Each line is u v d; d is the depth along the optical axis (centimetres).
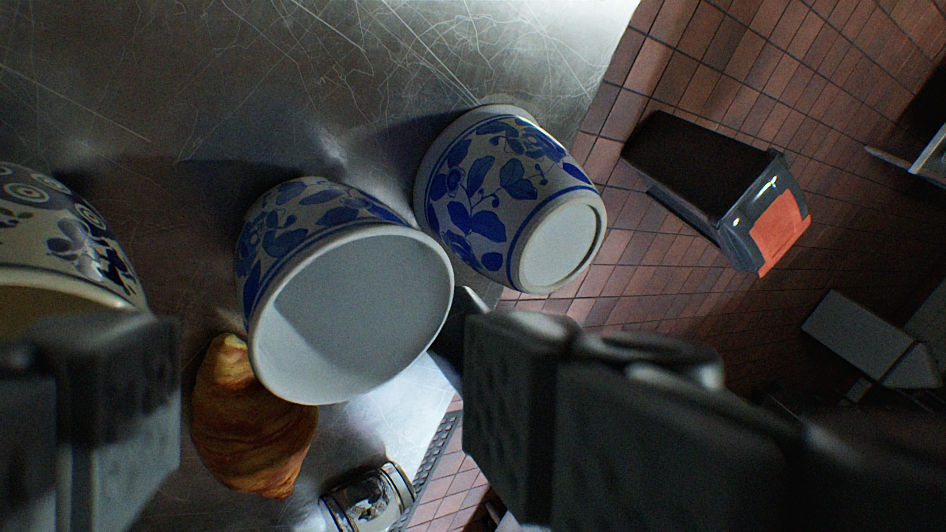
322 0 22.8
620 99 175.8
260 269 21.4
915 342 375.3
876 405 617.3
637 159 185.3
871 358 391.6
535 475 5.2
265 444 30.2
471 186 27.6
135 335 5.3
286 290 28.4
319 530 44.6
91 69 19.8
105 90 20.4
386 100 26.9
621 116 180.5
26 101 19.3
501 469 5.9
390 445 43.4
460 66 28.1
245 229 23.9
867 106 278.2
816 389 599.6
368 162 28.3
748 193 158.5
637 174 201.1
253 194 25.8
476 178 27.6
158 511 33.8
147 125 21.8
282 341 26.1
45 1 18.2
